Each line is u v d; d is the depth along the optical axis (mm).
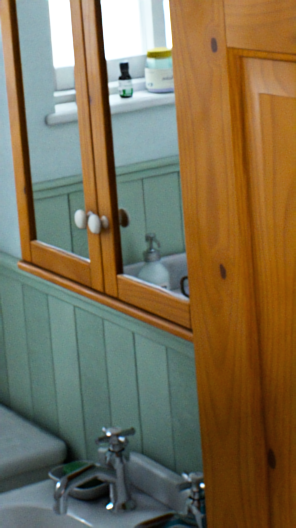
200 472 2201
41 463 2664
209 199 1803
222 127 1761
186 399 2350
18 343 2846
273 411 1773
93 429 2634
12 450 2681
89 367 2614
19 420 2819
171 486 2369
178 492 2181
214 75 1759
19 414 2856
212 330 1838
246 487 1828
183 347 2323
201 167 1807
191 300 1865
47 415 2783
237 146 1747
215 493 1884
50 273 2362
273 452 1787
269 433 1788
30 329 2792
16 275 2795
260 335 1774
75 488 2428
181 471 2395
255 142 1726
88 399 2634
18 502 2453
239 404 1814
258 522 1818
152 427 2455
